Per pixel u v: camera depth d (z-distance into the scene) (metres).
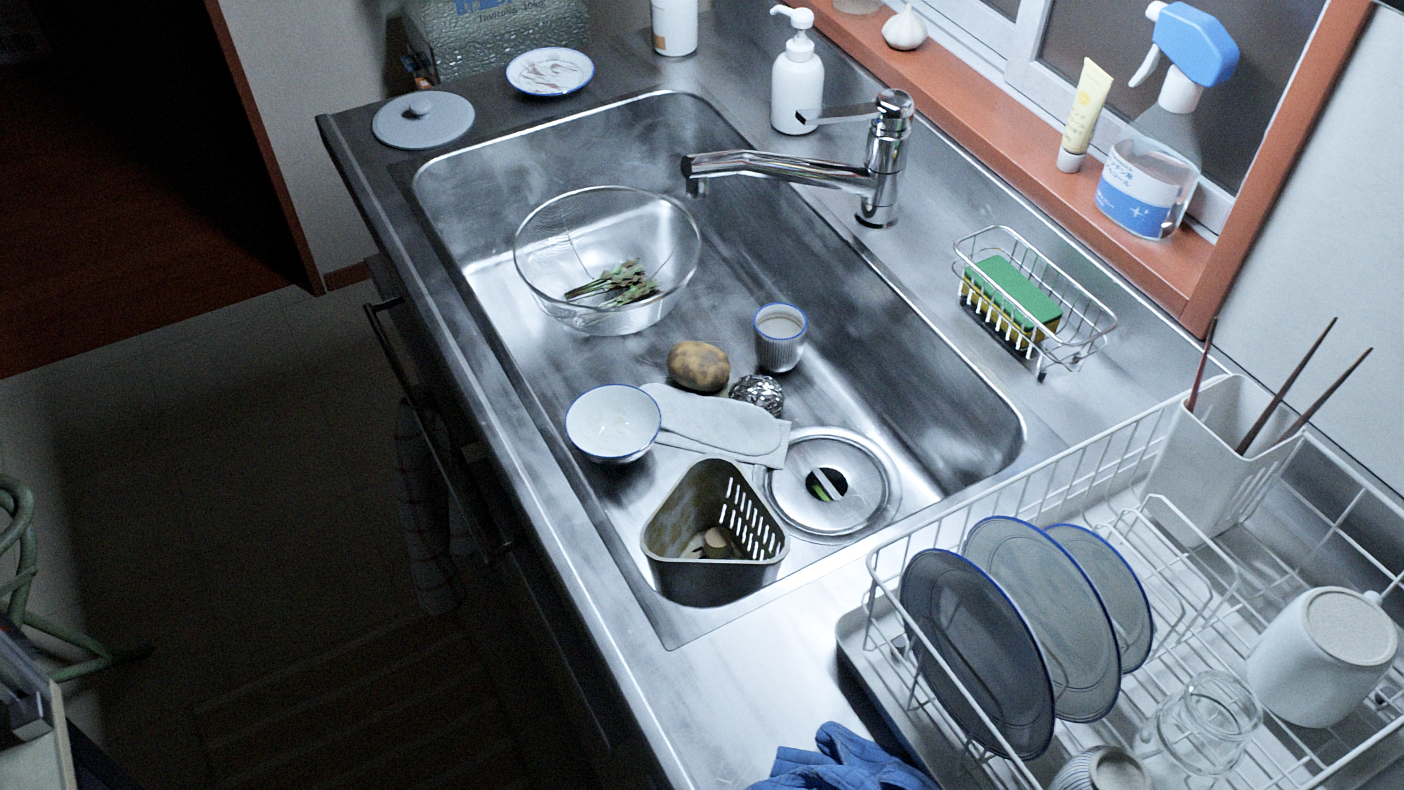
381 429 2.154
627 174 1.531
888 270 1.208
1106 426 1.049
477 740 1.700
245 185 2.714
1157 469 0.916
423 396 1.289
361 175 1.331
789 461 1.264
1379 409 0.867
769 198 1.377
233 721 1.721
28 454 2.111
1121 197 1.047
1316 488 0.934
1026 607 0.815
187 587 1.901
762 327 1.350
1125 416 1.058
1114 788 0.706
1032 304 1.104
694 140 1.509
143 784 1.658
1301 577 0.926
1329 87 0.797
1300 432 0.847
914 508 1.212
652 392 1.316
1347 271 0.847
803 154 1.363
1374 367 0.857
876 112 1.137
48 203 2.665
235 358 2.293
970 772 0.790
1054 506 0.949
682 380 1.314
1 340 2.332
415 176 1.332
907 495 1.225
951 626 0.807
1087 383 1.088
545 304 1.339
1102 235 1.067
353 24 2.055
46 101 2.983
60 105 2.969
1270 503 0.984
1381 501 0.879
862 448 1.279
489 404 1.070
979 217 1.224
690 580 1.059
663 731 0.831
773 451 1.265
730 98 1.453
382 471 2.080
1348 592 0.792
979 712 0.699
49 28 3.106
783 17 1.451
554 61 1.501
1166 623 0.896
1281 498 0.974
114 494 2.043
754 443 1.265
